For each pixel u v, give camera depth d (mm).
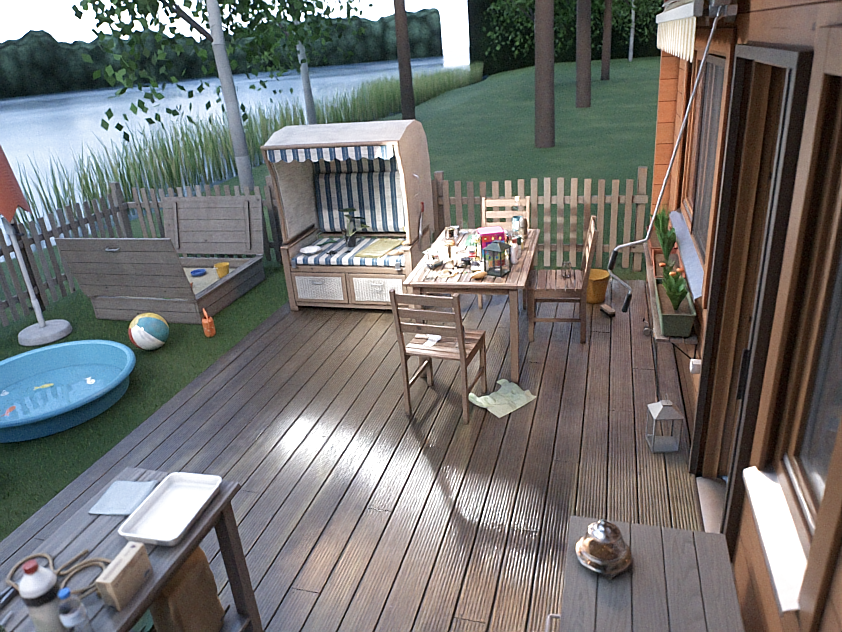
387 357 4840
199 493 2136
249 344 5258
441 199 6360
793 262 1707
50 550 1932
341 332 5337
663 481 3276
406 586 2769
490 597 2681
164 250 5310
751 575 2065
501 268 4129
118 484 2208
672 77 5092
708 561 2051
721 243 2808
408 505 3263
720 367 3007
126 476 2261
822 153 1607
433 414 4046
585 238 6097
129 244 5371
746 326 2935
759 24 2290
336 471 3574
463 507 3215
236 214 6690
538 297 4736
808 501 1675
